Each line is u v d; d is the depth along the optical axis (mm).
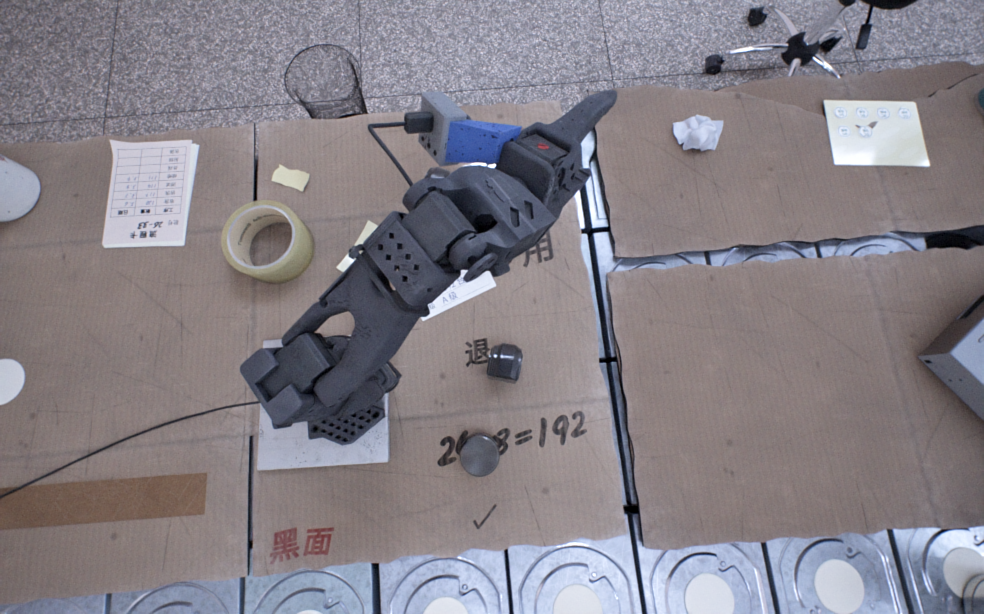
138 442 534
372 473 526
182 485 522
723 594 504
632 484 530
